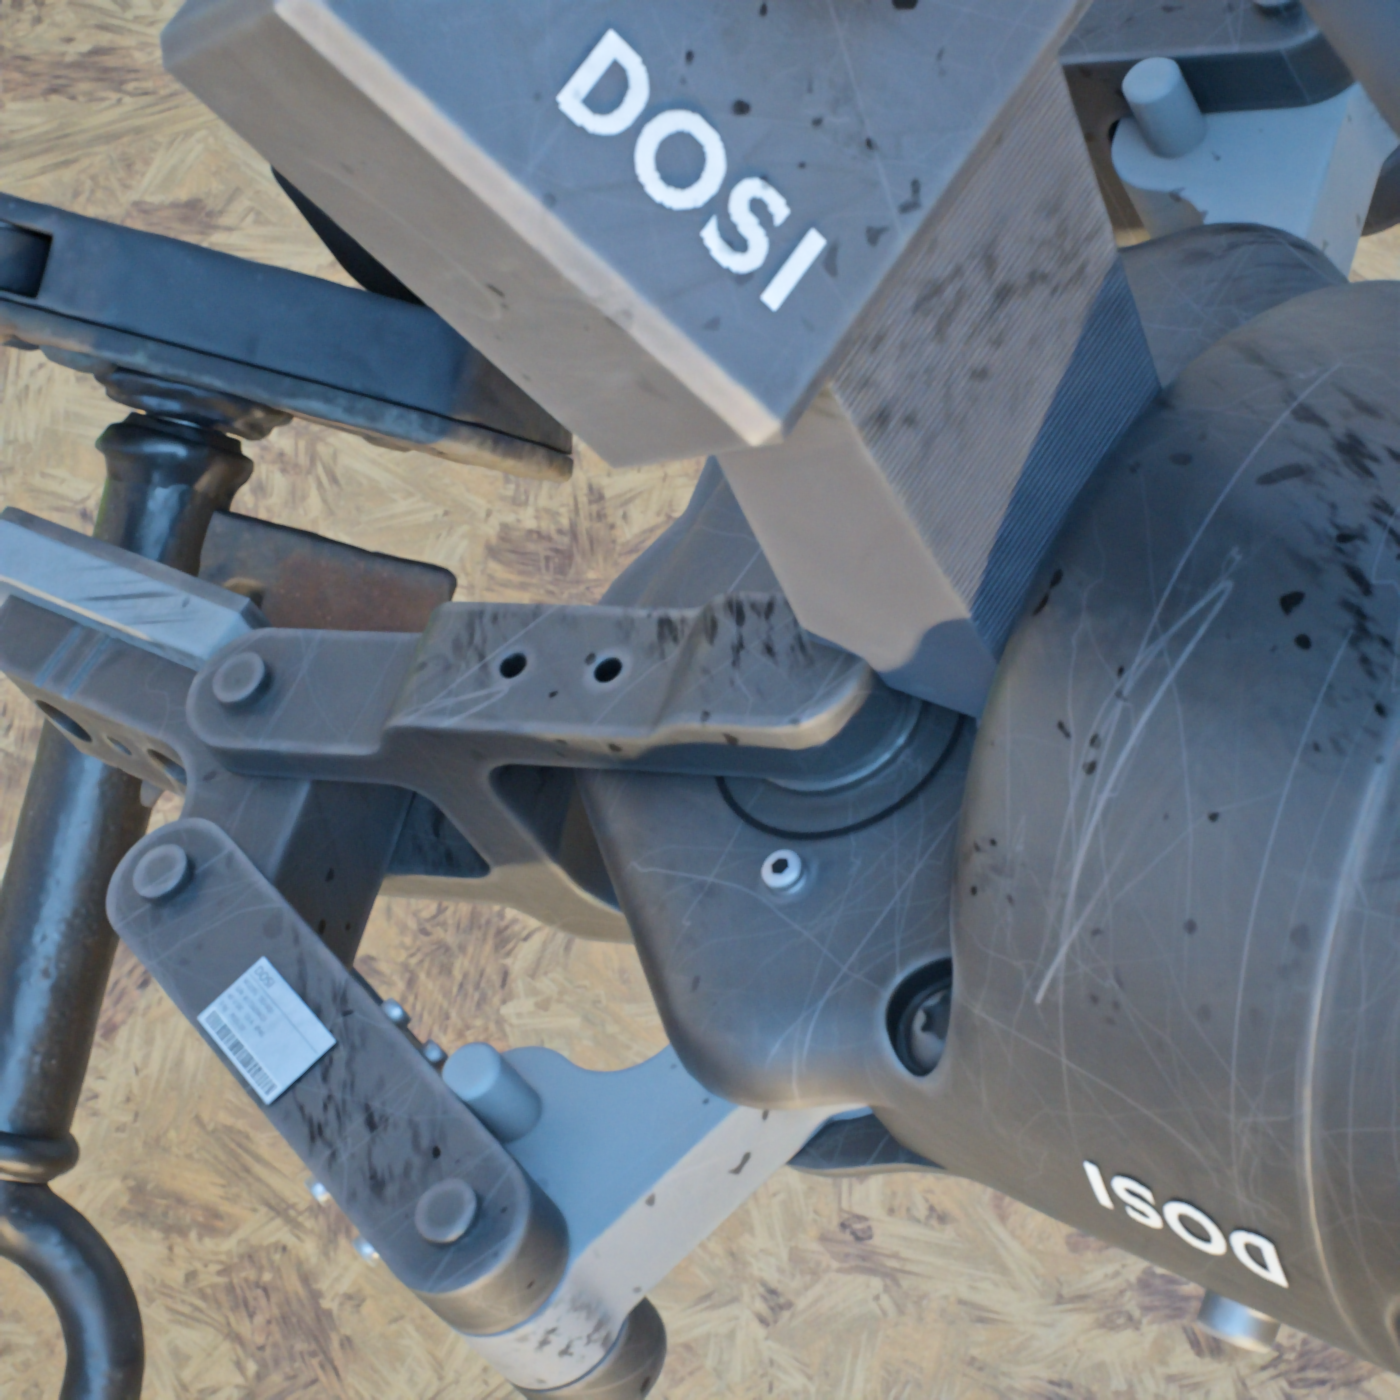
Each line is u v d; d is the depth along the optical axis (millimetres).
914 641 268
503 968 607
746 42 227
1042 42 237
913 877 276
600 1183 281
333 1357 585
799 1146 286
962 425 248
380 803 324
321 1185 286
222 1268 589
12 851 367
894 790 282
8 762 616
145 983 604
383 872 325
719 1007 278
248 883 304
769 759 284
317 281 347
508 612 302
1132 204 331
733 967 279
